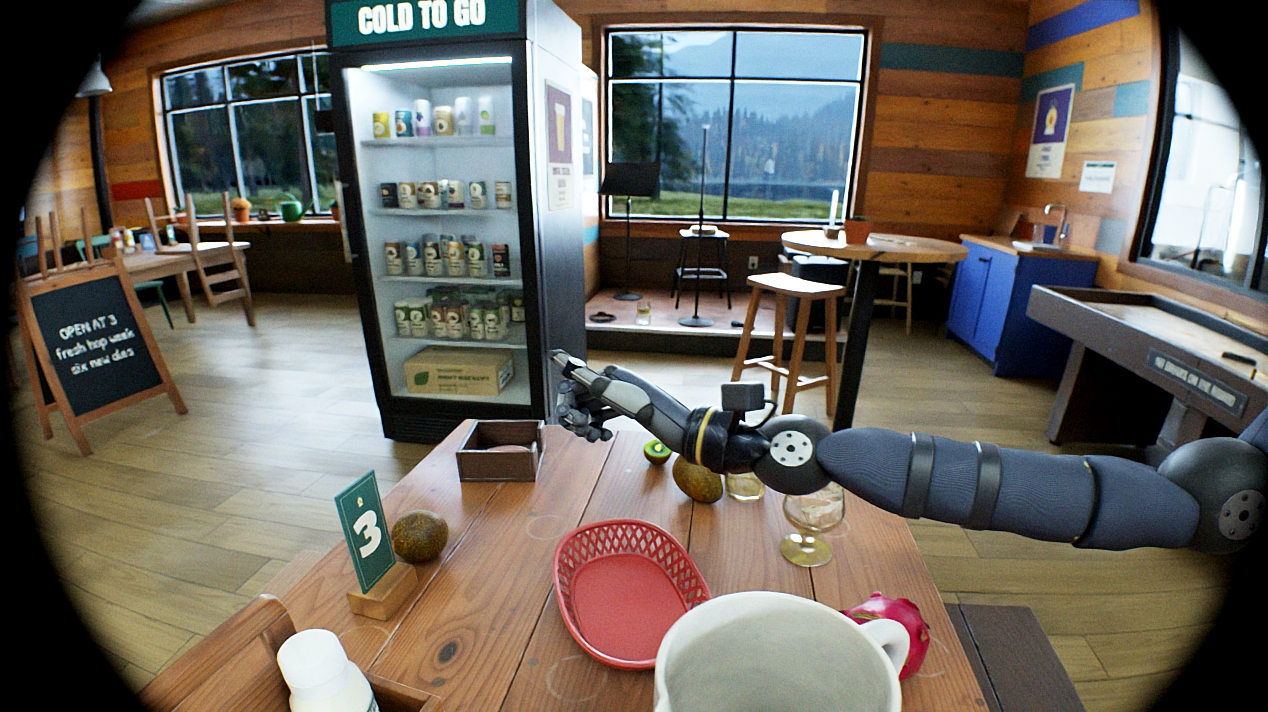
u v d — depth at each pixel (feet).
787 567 2.350
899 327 14.849
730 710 1.459
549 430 3.590
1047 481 1.178
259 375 10.605
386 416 7.853
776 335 9.702
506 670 1.804
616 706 1.680
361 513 1.930
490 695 1.701
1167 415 8.020
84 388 7.228
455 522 2.619
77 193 16.017
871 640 1.146
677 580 2.227
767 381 10.774
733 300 14.988
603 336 12.364
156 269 11.091
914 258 5.684
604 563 2.346
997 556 5.701
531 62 5.944
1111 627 4.560
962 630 3.063
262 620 1.116
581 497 2.852
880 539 2.533
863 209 14.743
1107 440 7.980
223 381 10.240
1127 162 9.137
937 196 14.352
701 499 2.765
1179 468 1.106
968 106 13.401
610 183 14.277
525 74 5.875
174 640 4.225
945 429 8.783
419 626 1.976
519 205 6.433
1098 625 4.608
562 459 3.229
